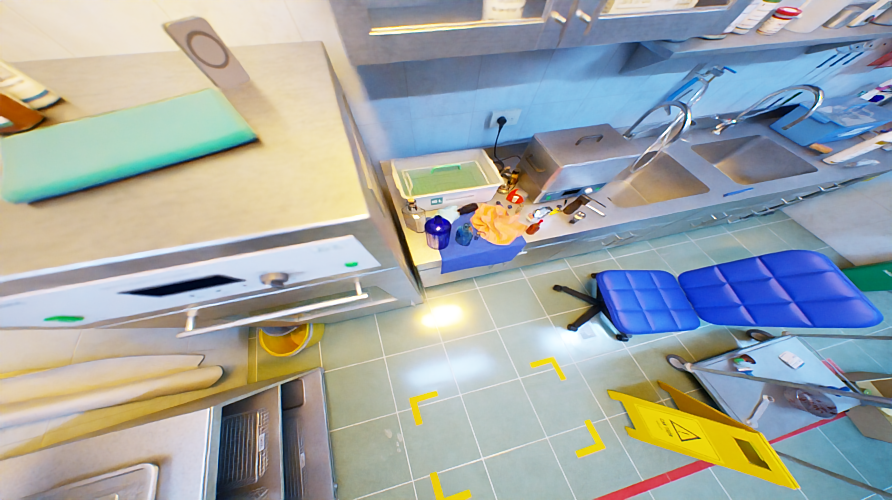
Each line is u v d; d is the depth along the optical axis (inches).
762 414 49.31
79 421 30.33
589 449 51.46
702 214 53.33
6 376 26.23
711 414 43.70
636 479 49.22
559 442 51.96
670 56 26.85
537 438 52.22
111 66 18.07
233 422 36.88
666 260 75.06
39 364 28.84
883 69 48.48
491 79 31.14
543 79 32.88
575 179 35.58
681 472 49.91
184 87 16.87
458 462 49.95
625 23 18.68
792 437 53.29
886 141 42.17
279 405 38.18
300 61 19.08
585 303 67.57
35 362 28.61
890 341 64.17
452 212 38.29
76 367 30.20
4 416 22.75
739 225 82.58
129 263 10.73
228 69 16.17
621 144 33.90
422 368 58.52
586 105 39.37
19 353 27.75
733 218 70.36
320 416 48.27
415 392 56.00
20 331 28.33
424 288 68.75
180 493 22.72
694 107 46.35
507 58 28.98
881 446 52.83
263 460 33.83
